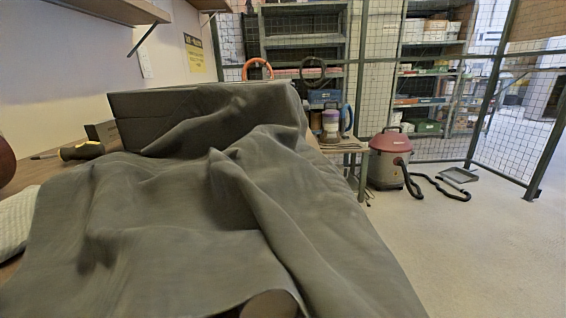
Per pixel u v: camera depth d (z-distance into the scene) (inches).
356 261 6.16
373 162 71.93
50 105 19.00
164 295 4.10
